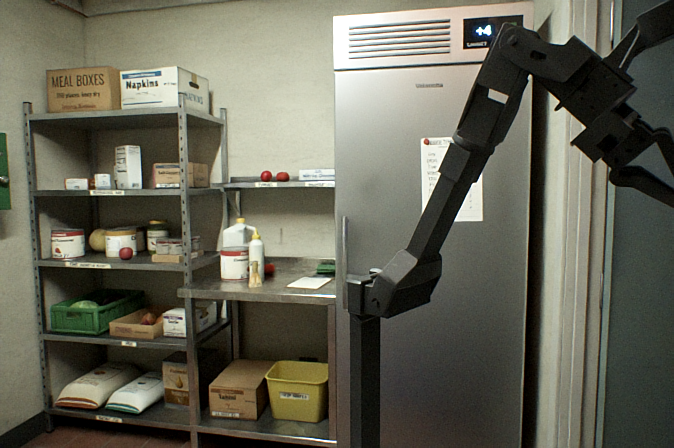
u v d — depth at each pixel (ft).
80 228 8.285
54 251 7.199
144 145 8.255
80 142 8.263
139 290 8.378
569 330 4.163
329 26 7.388
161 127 8.049
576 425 4.185
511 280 4.844
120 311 7.716
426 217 1.510
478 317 4.948
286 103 7.647
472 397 5.037
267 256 7.894
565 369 4.199
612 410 4.010
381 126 4.980
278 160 7.762
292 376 7.205
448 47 4.779
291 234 7.831
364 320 1.753
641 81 3.742
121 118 6.926
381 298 1.548
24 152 7.088
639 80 3.743
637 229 3.847
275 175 7.796
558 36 4.408
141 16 8.047
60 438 7.276
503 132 1.441
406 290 1.631
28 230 7.175
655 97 3.735
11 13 6.823
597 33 3.901
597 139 1.039
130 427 7.614
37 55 7.305
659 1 3.667
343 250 4.985
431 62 4.827
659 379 3.922
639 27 1.079
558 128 4.407
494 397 4.988
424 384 5.135
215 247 8.142
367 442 1.838
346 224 4.961
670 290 3.845
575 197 4.054
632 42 1.133
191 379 6.423
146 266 6.774
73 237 7.260
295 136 7.665
